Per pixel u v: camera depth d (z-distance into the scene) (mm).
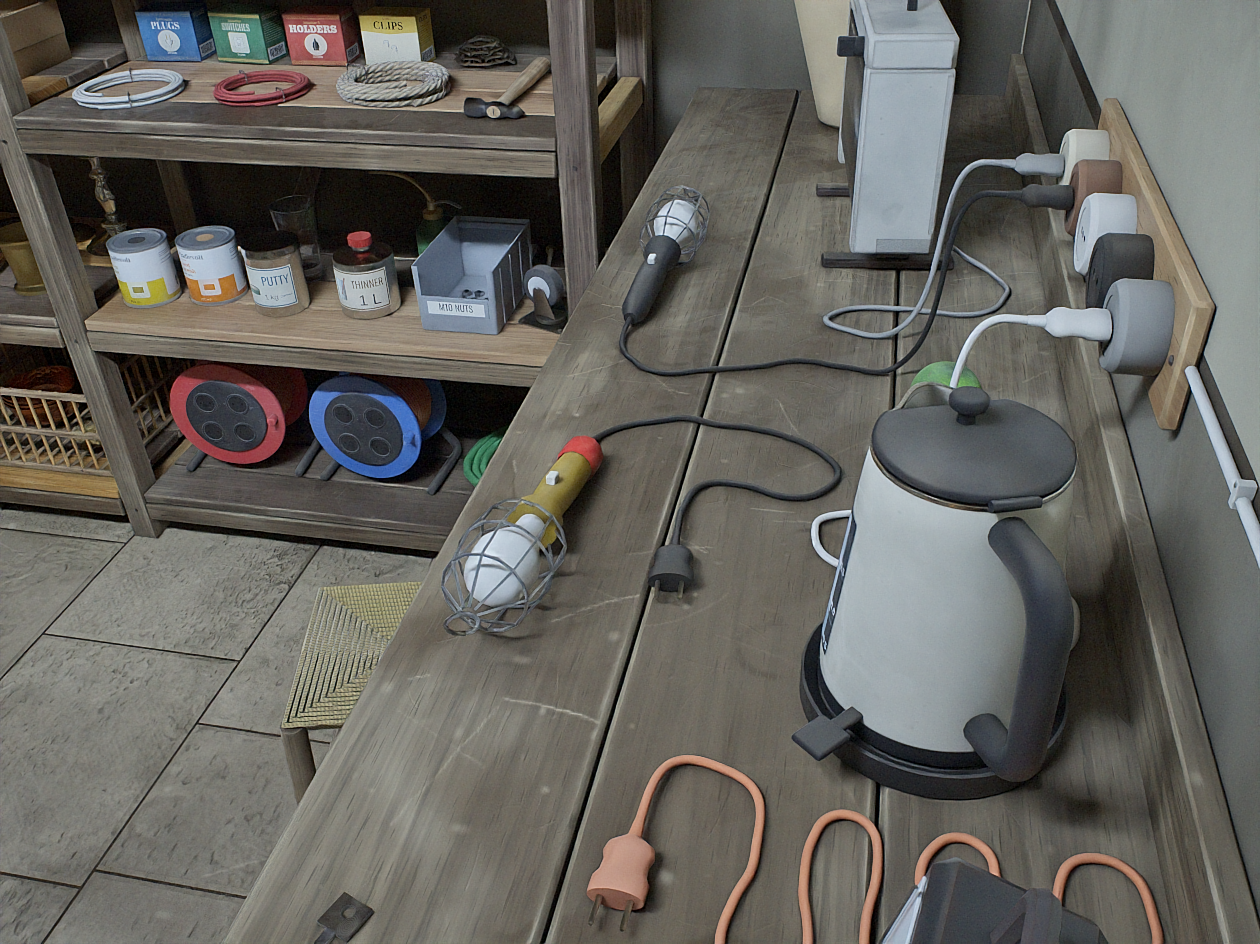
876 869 670
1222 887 581
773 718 779
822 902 660
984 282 1336
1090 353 1046
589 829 707
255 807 1795
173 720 1955
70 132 1858
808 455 1046
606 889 651
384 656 841
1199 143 814
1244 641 629
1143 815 704
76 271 2058
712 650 836
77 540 2389
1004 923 394
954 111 1873
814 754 700
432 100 1857
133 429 2266
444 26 2113
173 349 2072
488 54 2006
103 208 2321
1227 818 616
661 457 1049
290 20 2036
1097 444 950
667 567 885
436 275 2054
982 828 699
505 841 701
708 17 2005
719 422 1085
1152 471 852
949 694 685
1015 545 604
